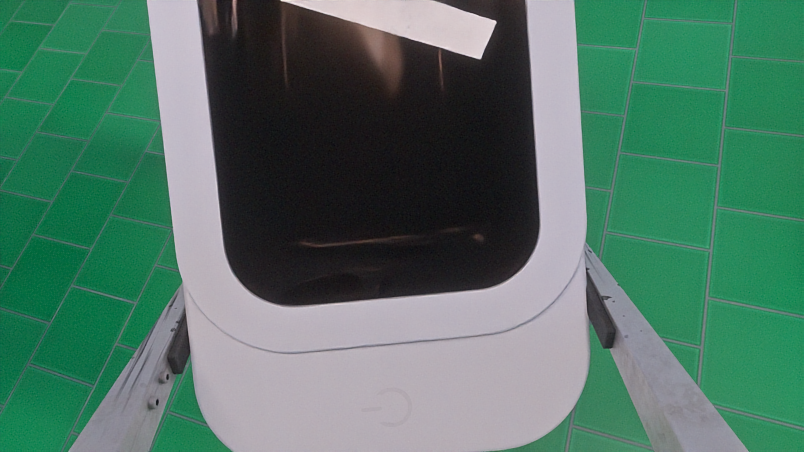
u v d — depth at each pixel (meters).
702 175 0.327
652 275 0.308
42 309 0.380
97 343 0.360
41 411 0.347
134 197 0.407
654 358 0.110
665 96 0.355
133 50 0.478
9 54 0.510
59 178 0.431
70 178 0.428
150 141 0.428
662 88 0.358
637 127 0.349
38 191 0.429
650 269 0.310
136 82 0.460
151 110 0.443
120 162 0.425
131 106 0.449
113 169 0.423
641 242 0.317
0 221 0.423
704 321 0.292
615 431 0.279
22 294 0.389
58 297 0.382
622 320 0.120
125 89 0.459
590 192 0.337
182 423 0.326
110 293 0.375
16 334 0.376
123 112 0.448
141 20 0.494
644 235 0.319
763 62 0.351
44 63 0.495
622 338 0.116
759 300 0.292
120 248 0.390
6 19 0.535
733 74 0.352
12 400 0.355
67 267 0.392
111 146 0.434
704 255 0.307
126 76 0.466
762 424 0.267
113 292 0.375
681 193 0.325
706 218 0.316
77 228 0.405
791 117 0.332
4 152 0.455
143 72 0.464
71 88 0.473
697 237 0.312
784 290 0.291
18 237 0.413
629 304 0.124
